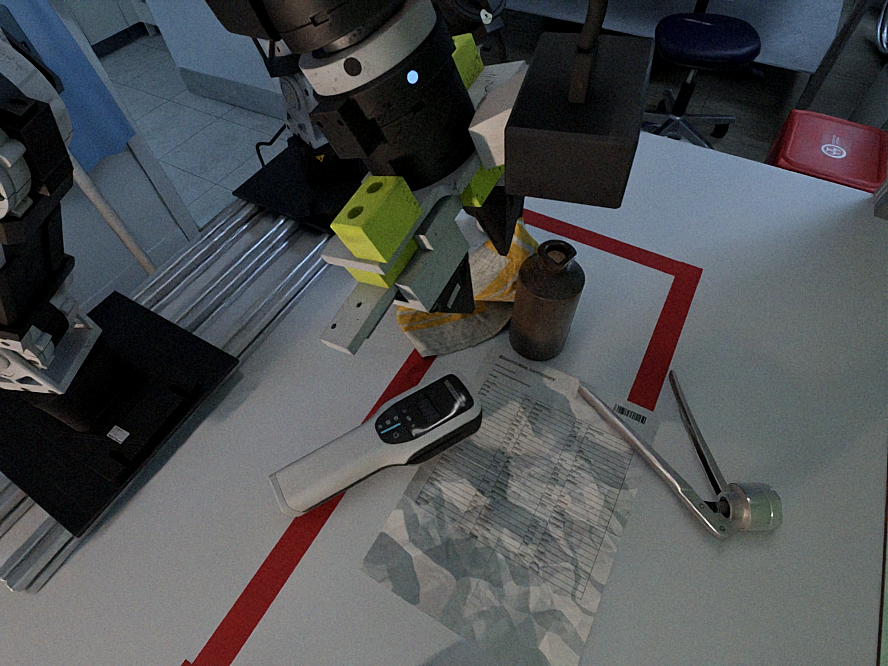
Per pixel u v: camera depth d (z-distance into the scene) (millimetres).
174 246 1792
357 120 183
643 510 468
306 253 650
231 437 531
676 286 631
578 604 424
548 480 489
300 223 701
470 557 450
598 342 585
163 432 498
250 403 555
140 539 470
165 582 447
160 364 535
